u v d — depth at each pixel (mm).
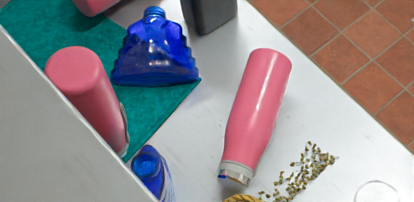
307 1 2190
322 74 1017
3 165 398
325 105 995
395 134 1996
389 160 960
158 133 970
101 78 755
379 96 2047
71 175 397
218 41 1037
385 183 945
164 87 996
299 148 965
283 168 951
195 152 959
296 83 1009
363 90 2055
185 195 931
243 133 897
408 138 1991
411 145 1983
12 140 405
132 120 973
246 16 1058
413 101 2043
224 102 993
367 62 2099
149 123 971
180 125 976
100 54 1017
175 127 974
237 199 673
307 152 963
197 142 965
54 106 415
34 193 391
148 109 981
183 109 987
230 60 1023
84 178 396
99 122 812
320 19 2160
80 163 400
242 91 922
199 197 931
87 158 401
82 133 408
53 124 410
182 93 993
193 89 1001
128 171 399
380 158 961
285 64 939
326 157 953
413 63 2100
